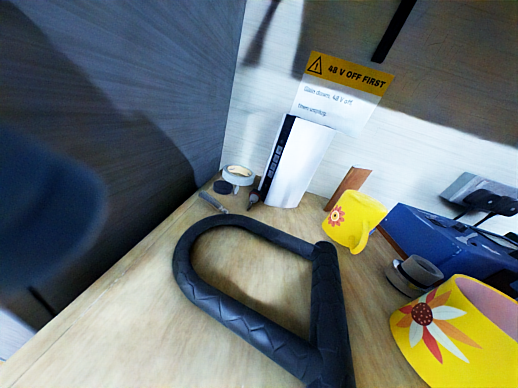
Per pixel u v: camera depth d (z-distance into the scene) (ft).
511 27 0.977
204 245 0.752
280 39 1.195
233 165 1.560
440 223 1.122
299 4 1.090
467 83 1.130
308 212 1.310
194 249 0.718
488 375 0.412
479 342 0.421
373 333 0.614
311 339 0.484
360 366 0.514
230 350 0.462
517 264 0.887
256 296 0.614
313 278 0.681
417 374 0.538
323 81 1.265
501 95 1.129
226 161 1.775
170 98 0.673
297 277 0.739
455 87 1.152
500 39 1.007
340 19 1.089
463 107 1.197
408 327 0.572
